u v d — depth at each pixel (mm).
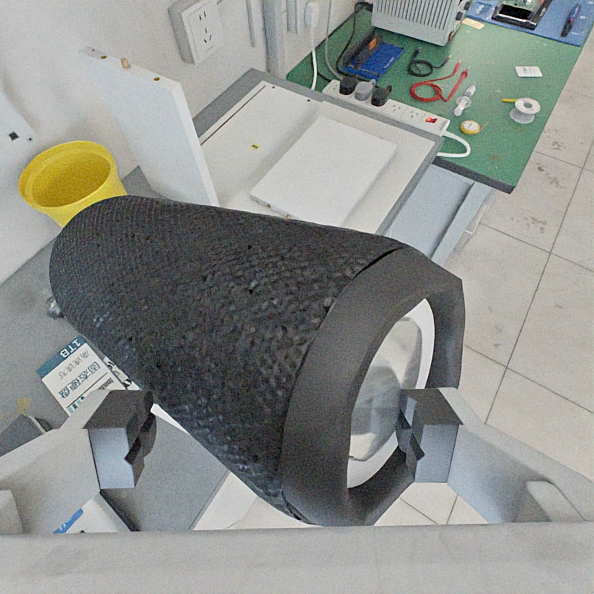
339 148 638
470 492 84
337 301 70
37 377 508
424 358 107
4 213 540
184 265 97
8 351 528
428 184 974
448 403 91
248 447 74
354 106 766
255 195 592
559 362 1344
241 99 789
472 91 893
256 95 770
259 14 791
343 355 65
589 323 1412
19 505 69
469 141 832
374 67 967
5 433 430
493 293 1487
